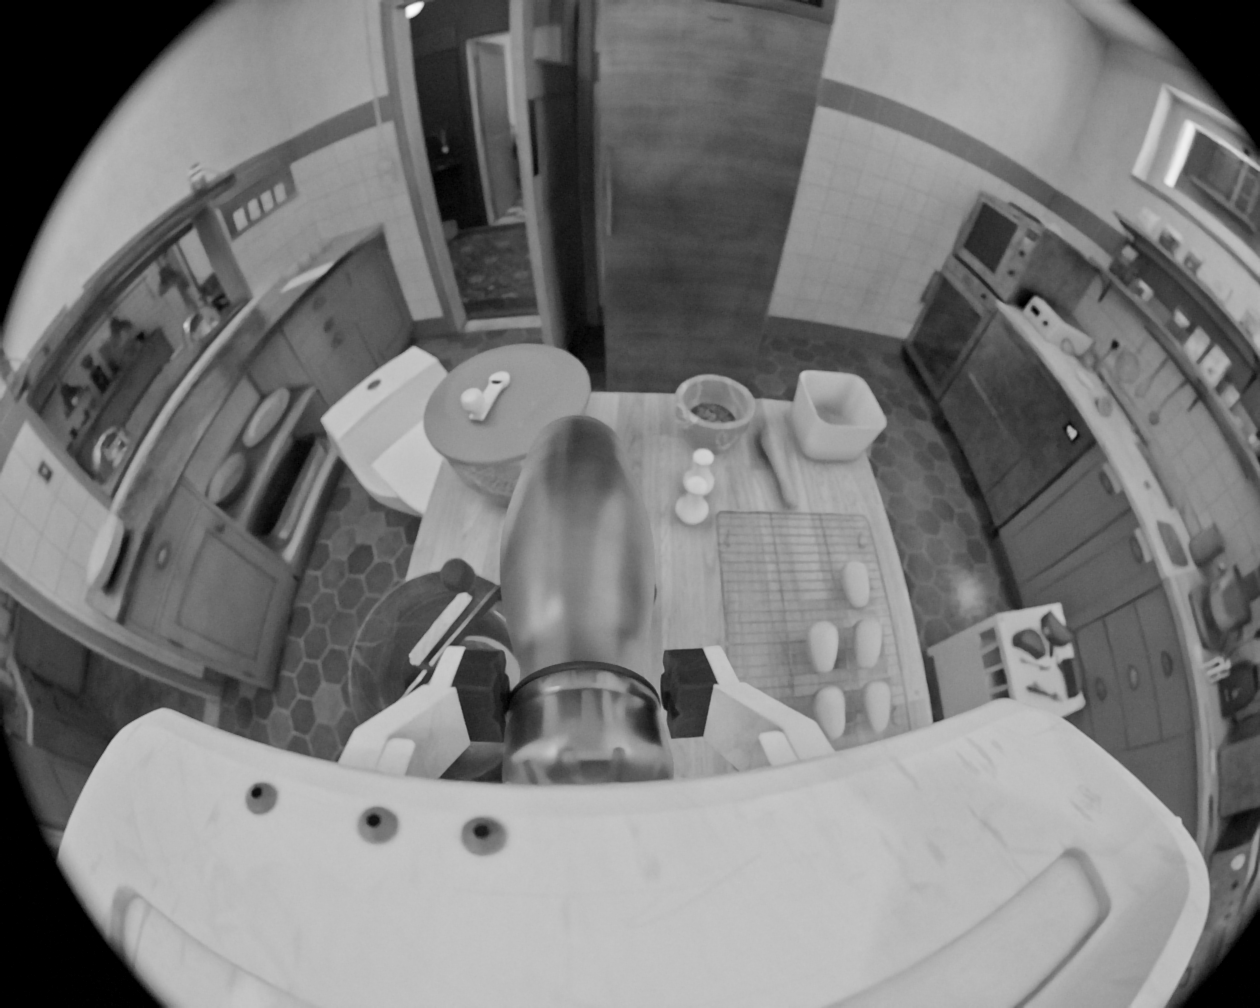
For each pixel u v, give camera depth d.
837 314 2.321
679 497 0.698
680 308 1.607
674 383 1.985
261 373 1.265
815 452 0.738
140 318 1.145
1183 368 0.763
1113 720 0.862
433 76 1.815
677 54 0.694
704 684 0.088
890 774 0.053
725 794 0.051
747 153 1.013
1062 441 1.247
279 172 0.927
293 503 1.413
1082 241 1.150
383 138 1.116
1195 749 0.432
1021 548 1.539
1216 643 0.539
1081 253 1.113
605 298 1.550
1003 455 1.638
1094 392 1.194
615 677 0.096
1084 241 1.136
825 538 0.655
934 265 1.898
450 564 0.305
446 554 0.614
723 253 1.377
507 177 3.473
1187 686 0.552
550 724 0.081
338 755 1.103
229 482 1.111
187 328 0.857
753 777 0.055
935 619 1.568
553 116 1.028
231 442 1.210
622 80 0.773
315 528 1.561
